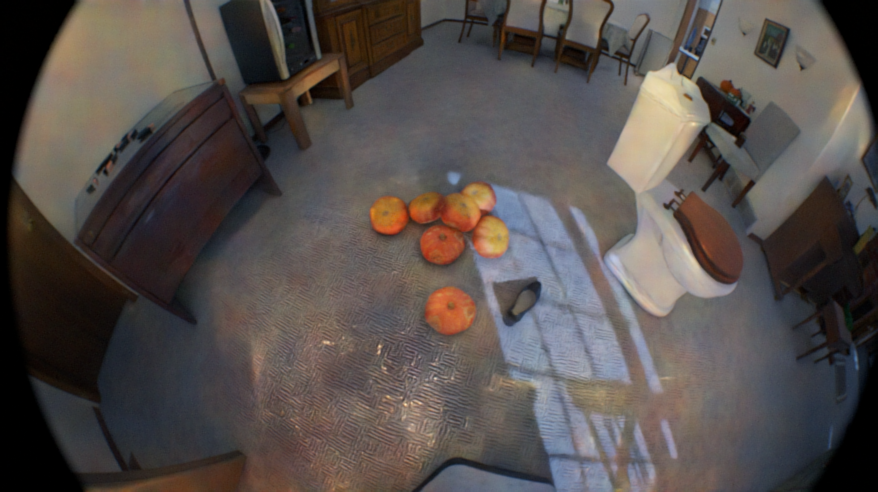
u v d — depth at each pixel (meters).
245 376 0.781
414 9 2.345
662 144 0.611
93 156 0.430
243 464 0.562
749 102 1.159
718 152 1.740
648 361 0.853
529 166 1.480
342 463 0.652
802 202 0.730
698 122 0.514
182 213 0.728
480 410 0.790
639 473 0.583
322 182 1.375
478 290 1.047
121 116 0.539
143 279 0.565
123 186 0.423
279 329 0.912
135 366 0.643
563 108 1.959
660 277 0.881
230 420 0.662
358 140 1.595
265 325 0.914
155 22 0.455
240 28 0.911
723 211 1.405
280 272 1.057
